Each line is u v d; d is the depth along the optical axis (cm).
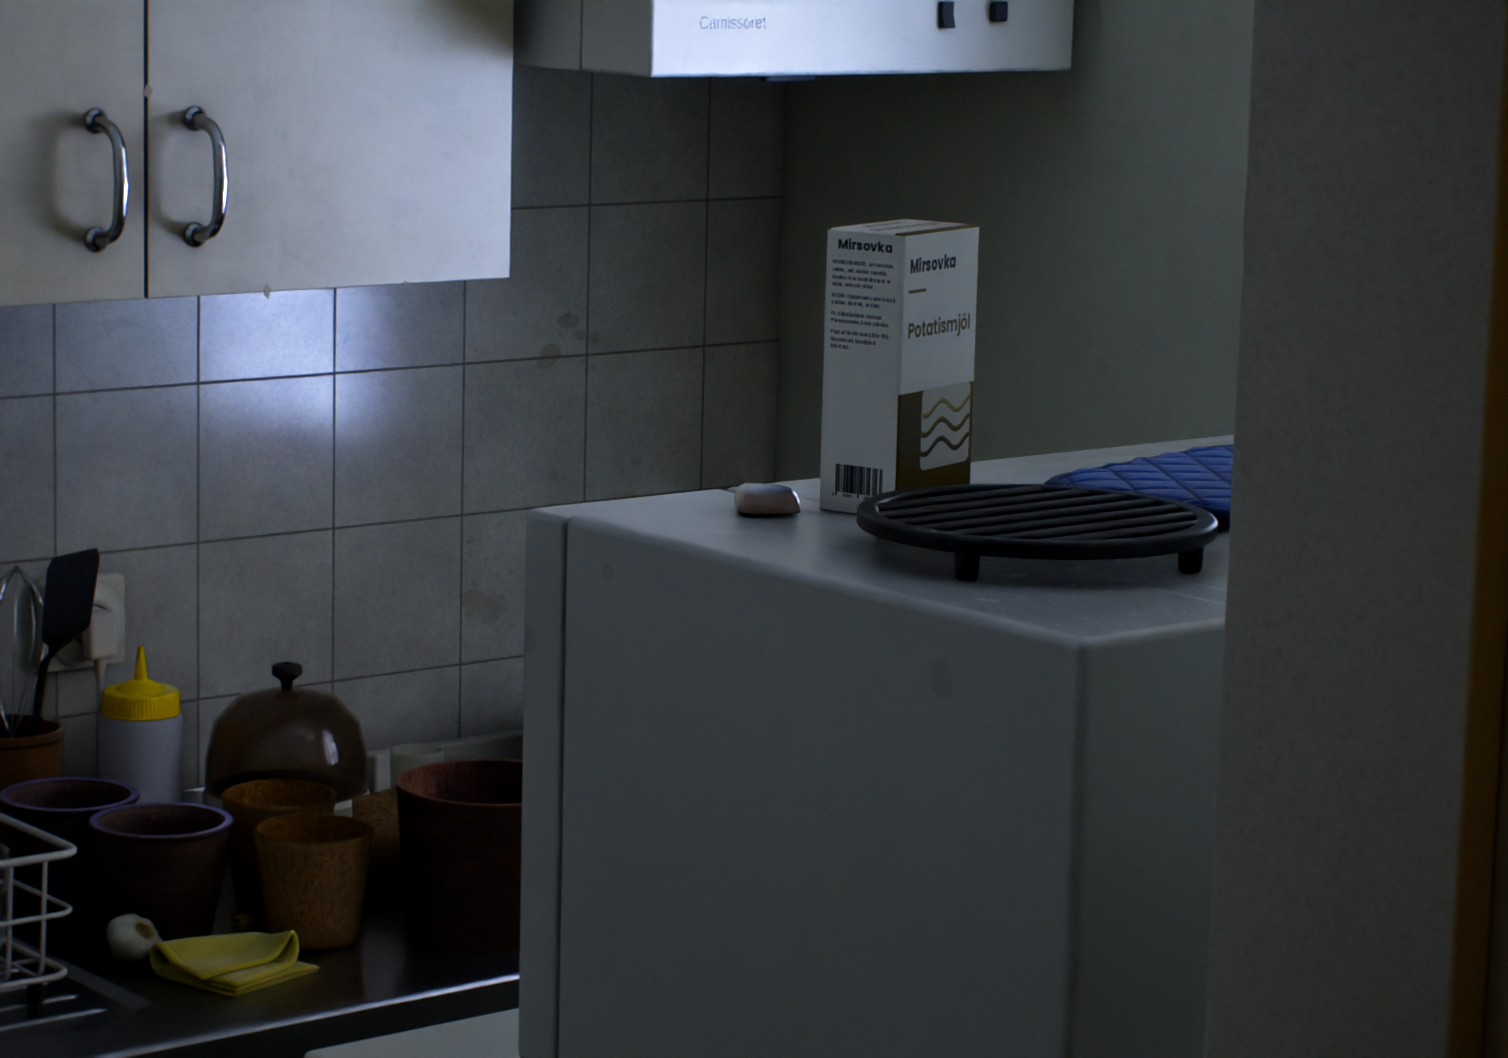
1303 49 115.4
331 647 363.7
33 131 301.8
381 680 368.0
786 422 394.1
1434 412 112.7
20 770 326.9
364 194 322.8
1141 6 349.0
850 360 165.2
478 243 331.1
